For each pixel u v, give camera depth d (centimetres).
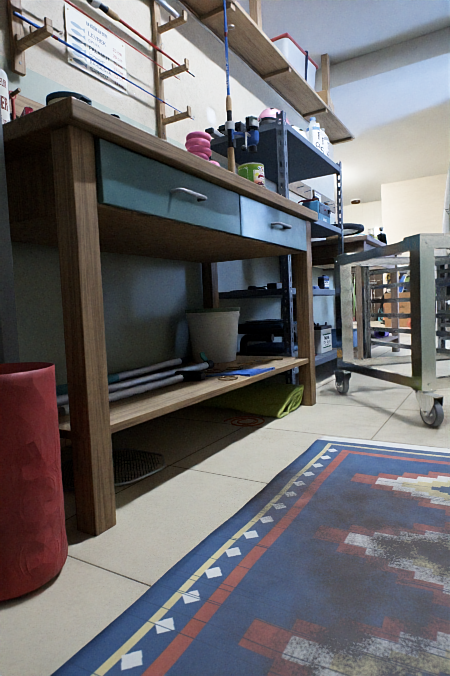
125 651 60.5
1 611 70.8
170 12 189.7
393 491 107.4
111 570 80.7
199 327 198.8
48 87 153.2
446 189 589.8
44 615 69.4
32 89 147.9
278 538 88.1
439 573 74.6
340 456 133.6
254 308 284.1
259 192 152.0
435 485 109.8
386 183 888.2
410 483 111.7
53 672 58.2
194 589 73.2
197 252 180.8
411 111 553.8
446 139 656.9
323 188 401.1
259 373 162.5
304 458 133.2
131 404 118.6
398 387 238.3
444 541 84.4
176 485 118.5
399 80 474.3
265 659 58.1
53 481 77.9
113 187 97.0
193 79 227.6
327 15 362.0
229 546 86.0
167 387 142.3
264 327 237.0
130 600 72.1
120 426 100.4
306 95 323.7
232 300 260.2
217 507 104.3
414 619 64.1
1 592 71.4
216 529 92.8
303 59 322.5
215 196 132.6
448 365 308.2
